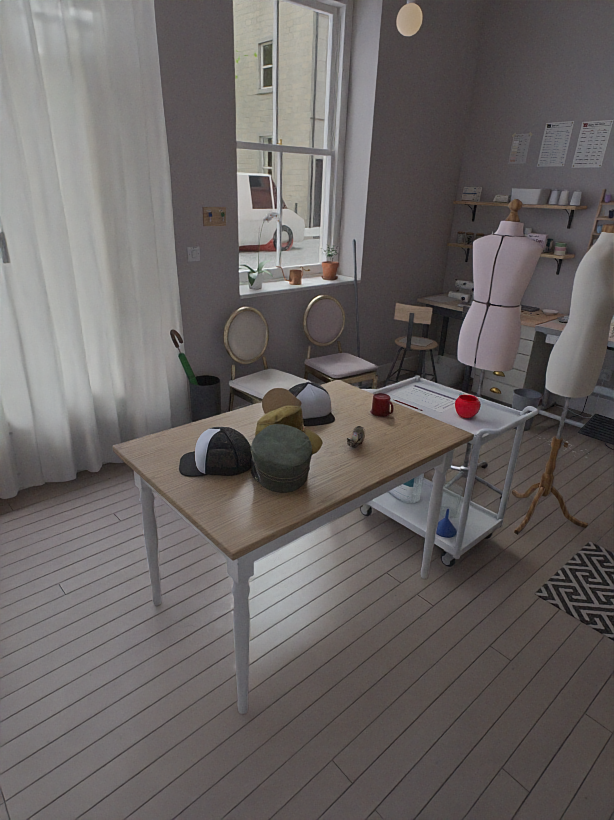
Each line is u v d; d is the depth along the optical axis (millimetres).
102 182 2680
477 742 1744
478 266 2732
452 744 1733
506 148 4308
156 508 2886
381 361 4797
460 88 4303
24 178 2463
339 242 4326
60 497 2957
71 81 2426
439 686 1925
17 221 2477
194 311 3325
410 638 2119
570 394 2485
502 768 1674
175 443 1978
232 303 3497
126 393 3161
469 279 4832
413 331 4976
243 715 1797
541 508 3014
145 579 2378
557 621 2236
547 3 3867
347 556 2565
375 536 2718
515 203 2585
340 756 1683
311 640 2093
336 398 2446
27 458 2914
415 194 4359
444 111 4266
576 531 2826
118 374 3134
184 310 3275
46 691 1863
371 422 2211
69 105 2462
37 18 2355
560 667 2026
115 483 3107
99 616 2175
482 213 4588
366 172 3948
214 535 1475
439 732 1768
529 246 2559
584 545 2717
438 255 4845
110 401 3079
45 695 1849
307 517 1576
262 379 3511
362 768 1653
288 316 3864
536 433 3937
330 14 3712
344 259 4330
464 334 2868
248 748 1697
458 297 4387
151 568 2149
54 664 1963
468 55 4240
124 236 2790
